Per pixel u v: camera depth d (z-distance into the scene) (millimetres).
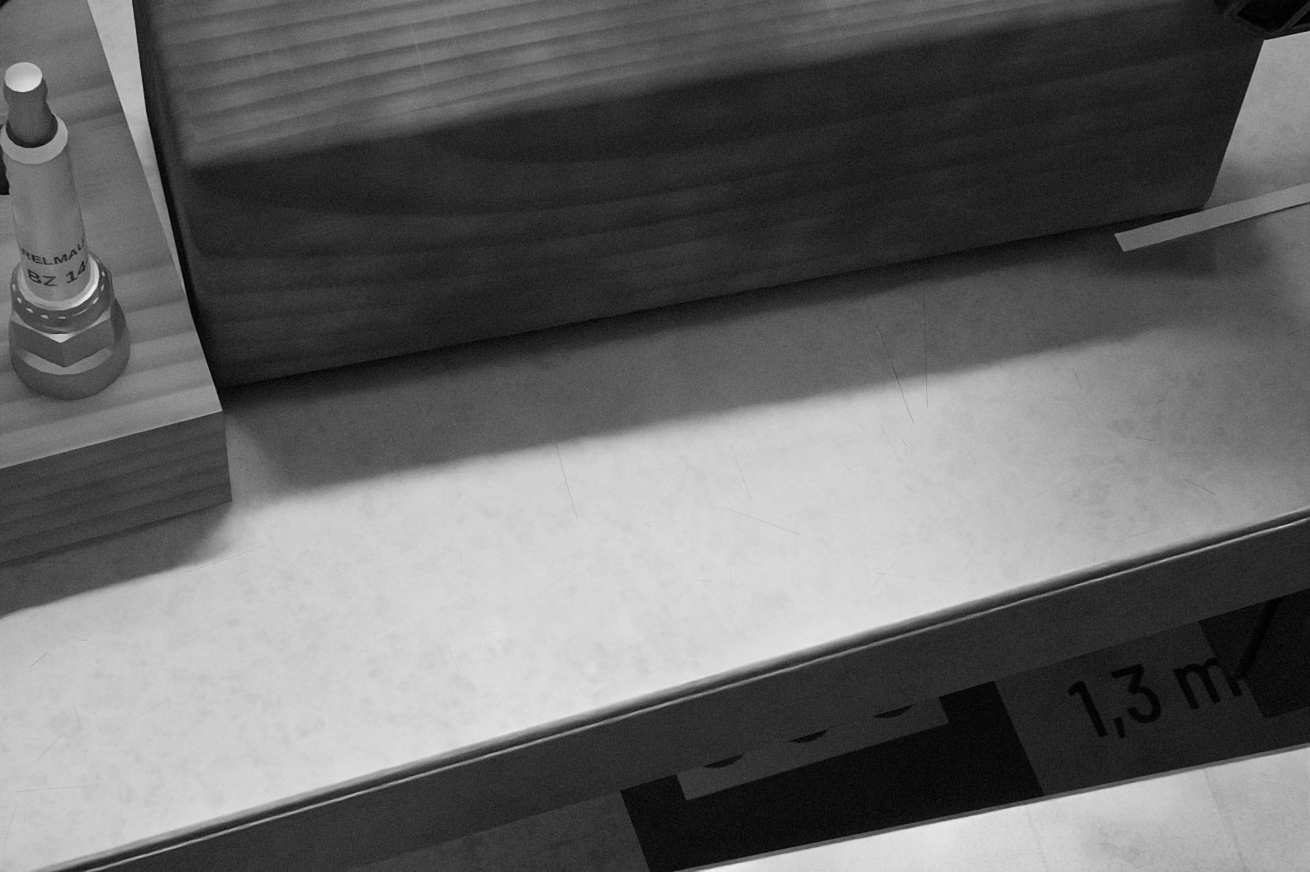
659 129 560
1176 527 593
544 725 566
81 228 531
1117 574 592
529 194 567
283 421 594
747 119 564
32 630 569
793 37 556
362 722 564
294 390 597
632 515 588
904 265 618
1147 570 594
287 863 574
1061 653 612
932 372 607
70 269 535
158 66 549
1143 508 594
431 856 981
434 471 590
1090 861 561
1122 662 1027
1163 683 1024
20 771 556
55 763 557
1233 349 613
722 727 588
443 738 563
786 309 612
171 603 574
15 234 575
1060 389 606
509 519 586
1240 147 637
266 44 549
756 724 592
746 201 585
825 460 596
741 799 996
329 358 594
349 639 572
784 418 600
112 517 576
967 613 583
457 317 593
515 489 589
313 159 543
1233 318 616
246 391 596
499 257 581
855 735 1009
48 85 592
